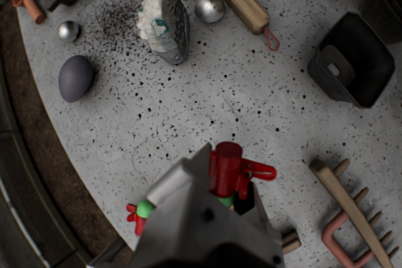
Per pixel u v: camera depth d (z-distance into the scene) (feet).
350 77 0.837
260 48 0.923
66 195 4.587
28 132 4.751
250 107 0.951
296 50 0.893
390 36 0.665
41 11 1.091
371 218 0.798
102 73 1.070
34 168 4.574
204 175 0.388
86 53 1.084
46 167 4.669
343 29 0.681
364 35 0.613
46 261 3.204
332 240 0.815
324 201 0.912
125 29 1.032
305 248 0.940
